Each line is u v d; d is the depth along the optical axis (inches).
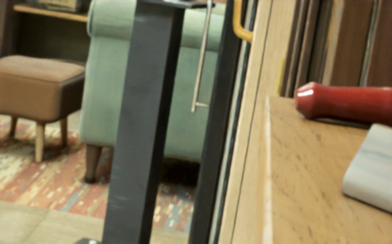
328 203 13.47
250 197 64.76
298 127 19.01
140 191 101.05
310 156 16.44
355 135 19.12
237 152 64.40
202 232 98.77
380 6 24.40
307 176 14.92
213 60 132.73
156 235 120.35
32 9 206.46
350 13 24.55
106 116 134.98
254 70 63.46
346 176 13.98
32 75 142.56
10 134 159.60
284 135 17.96
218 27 131.83
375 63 24.63
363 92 19.93
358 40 24.65
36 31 224.49
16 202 124.53
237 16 76.98
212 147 97.30
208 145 97.30
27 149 152.65
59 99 142.60
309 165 15.72
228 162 97.48
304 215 12.65
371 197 13.59
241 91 96.22
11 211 120.63
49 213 122.33
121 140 100.92
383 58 24.60
